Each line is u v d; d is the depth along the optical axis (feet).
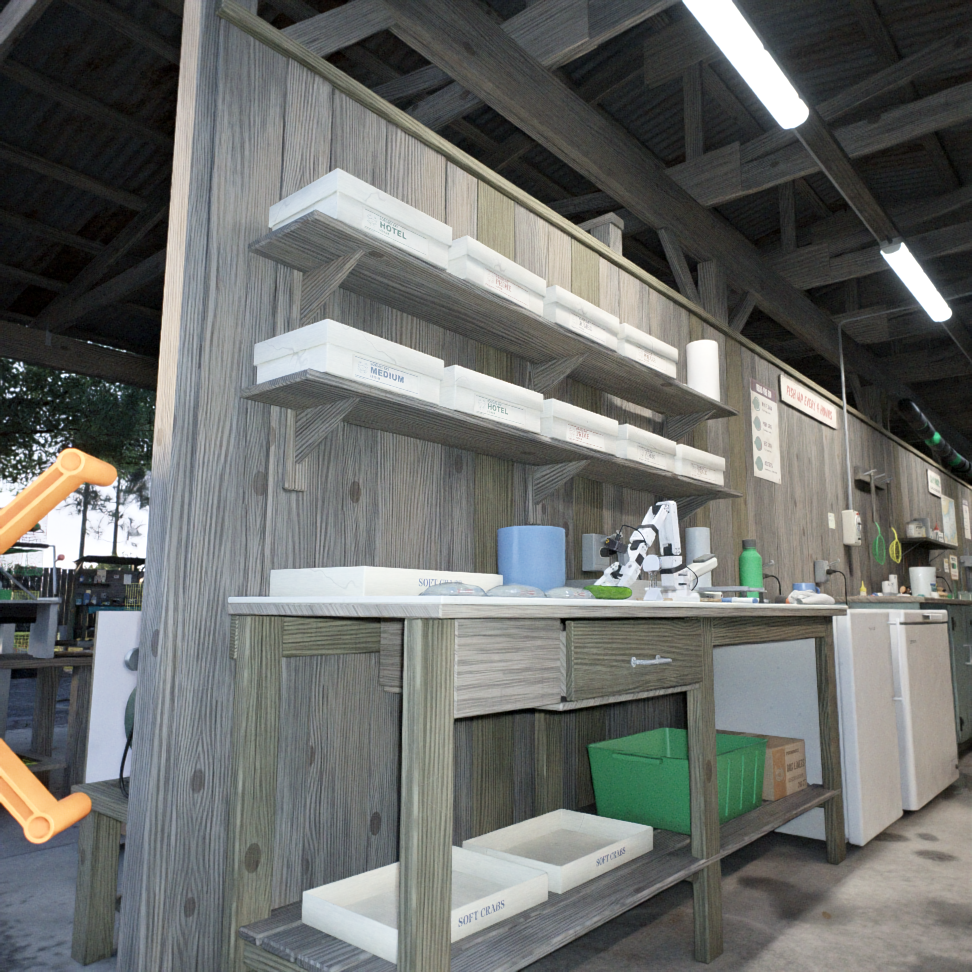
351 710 6.096
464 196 7.737
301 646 5.599
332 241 5.507
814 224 19.734
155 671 5.036
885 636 10.384
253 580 5.547
